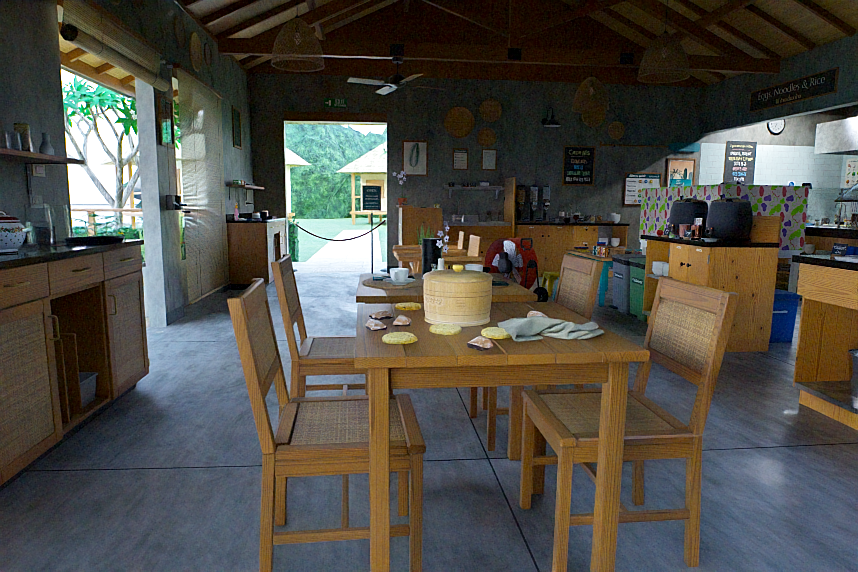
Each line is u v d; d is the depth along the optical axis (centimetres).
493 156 915.0
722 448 263.0
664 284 197.7
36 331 229.0
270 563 158.6
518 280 629.2
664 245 535.3
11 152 254.8
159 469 237.5
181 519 199.9
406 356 137.7
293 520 200.6
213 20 624.5
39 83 316.2
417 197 914.4
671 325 190.3
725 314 163.1
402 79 708.4
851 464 245.8
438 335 159.7
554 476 235.3
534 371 146.4
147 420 291.2
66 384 259.8
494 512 207.2
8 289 210.2
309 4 671.8
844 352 322.2
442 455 254.6
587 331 155.7
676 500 216.0
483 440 271.3
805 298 314.8
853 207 941.9
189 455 251.4
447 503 213.3
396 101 889.0
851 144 838.6
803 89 709.4
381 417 142.5
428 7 872.3
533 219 937.3
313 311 594.5
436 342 151.6
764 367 398.0
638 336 492.0
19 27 297.0
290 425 170.7
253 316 162.0
